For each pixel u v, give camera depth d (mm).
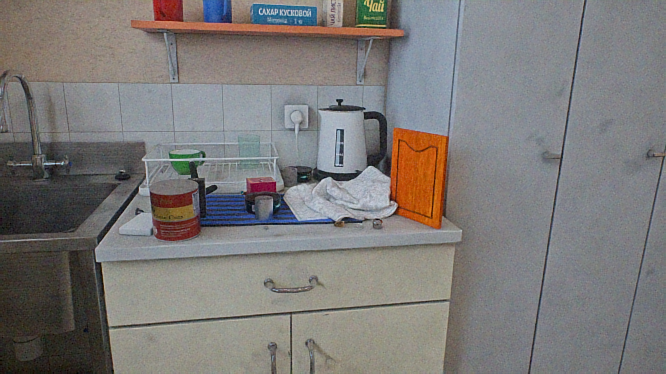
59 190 1308
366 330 1051
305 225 1016
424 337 1086
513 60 1054
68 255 969
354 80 1501
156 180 1346
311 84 1478
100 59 1345
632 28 1089
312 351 1003
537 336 1273
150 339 957
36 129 1299
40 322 994
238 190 1241
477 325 1224
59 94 1345
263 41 1417
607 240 1234
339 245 960
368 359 1072
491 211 1144
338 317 1028
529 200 1156
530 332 1264
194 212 916
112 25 1328
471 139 1084
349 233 974
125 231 935
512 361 1278
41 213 1311
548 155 1100
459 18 1021
